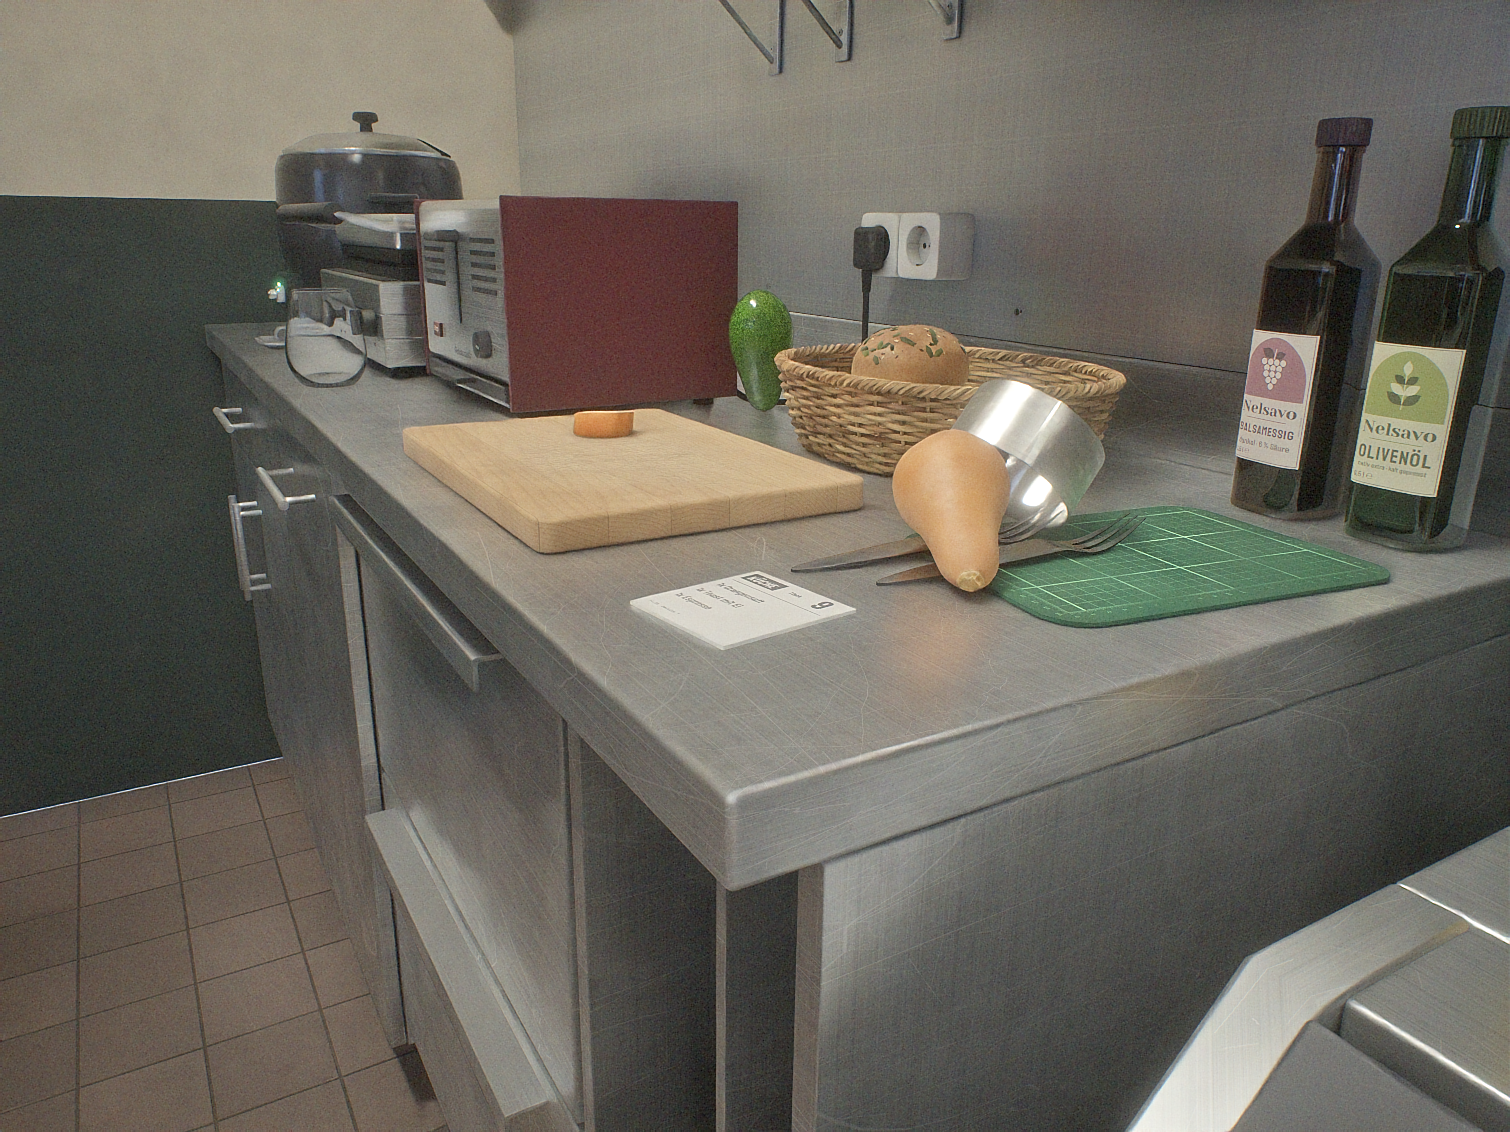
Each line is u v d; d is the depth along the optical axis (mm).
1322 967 415
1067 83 978
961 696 457
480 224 1062
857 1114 454
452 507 748
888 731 425
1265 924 588
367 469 860
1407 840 650
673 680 469
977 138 1085
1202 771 519
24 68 1780
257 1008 1564
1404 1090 351
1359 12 751
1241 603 571
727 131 1495
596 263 1061
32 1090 1412
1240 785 539
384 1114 1382
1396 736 609
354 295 1433
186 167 1931
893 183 1207
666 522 677
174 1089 1417
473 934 953
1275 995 407
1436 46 712
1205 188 873
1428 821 658
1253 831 557
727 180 1514
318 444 1041
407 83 2078
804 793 391
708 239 1115
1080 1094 538
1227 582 600
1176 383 908
